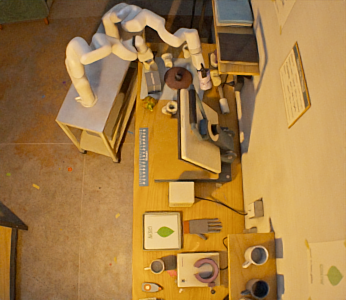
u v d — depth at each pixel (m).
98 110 2.121
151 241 1.839
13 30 3.282
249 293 1.198
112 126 2.583
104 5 3.408
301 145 1.104
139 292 1.745
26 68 3.112
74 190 2.723
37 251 2.537
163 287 1.760
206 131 1.550
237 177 1.986
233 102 2.154
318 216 0.956
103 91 2.168
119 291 2.465
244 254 1.330
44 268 2.494
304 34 1.034
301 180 1.101
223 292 1.759
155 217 1.886
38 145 2.844
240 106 2.038
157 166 1.850
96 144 2.636
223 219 1.899
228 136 1.788
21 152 2.816
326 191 0.910
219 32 1.628
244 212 1.922
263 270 1.309
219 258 1.823
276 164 1.370
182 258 1.770
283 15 1.215
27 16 3.060
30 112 2.950
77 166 2.794
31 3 2.872
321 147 0.948
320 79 0.940
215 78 2.103
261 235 1.358
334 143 0.865
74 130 2.903
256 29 1.619
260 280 1.204
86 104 2.122
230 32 1.669
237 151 2.041
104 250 2.570
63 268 2.503
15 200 2.670
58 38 3.243
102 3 3.419
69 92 2.159
